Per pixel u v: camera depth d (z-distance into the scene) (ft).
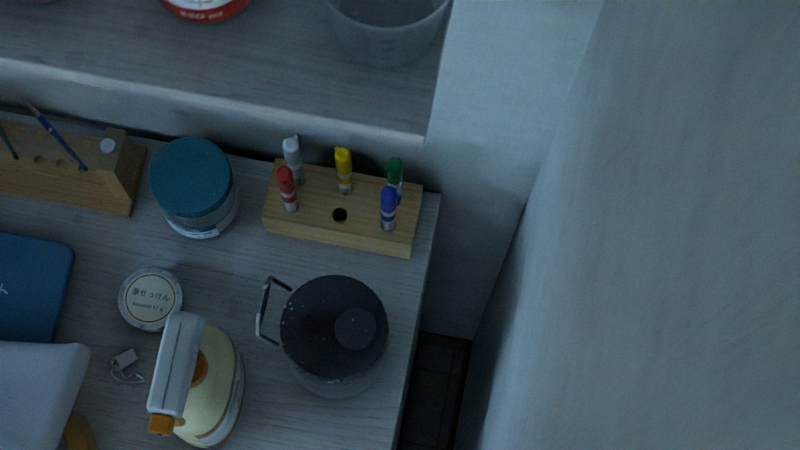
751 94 1.059
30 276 3.788
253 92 2.359
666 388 1.178
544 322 2.554
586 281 1.972
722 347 0.988
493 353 4.188
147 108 3.817
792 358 0.796
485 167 3.745
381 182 3.795
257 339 3.829
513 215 4.146
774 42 1.011
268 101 2.354
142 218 3.924
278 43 2.386
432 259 4.886
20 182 3.914
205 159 3.649
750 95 1.062
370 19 2.402
